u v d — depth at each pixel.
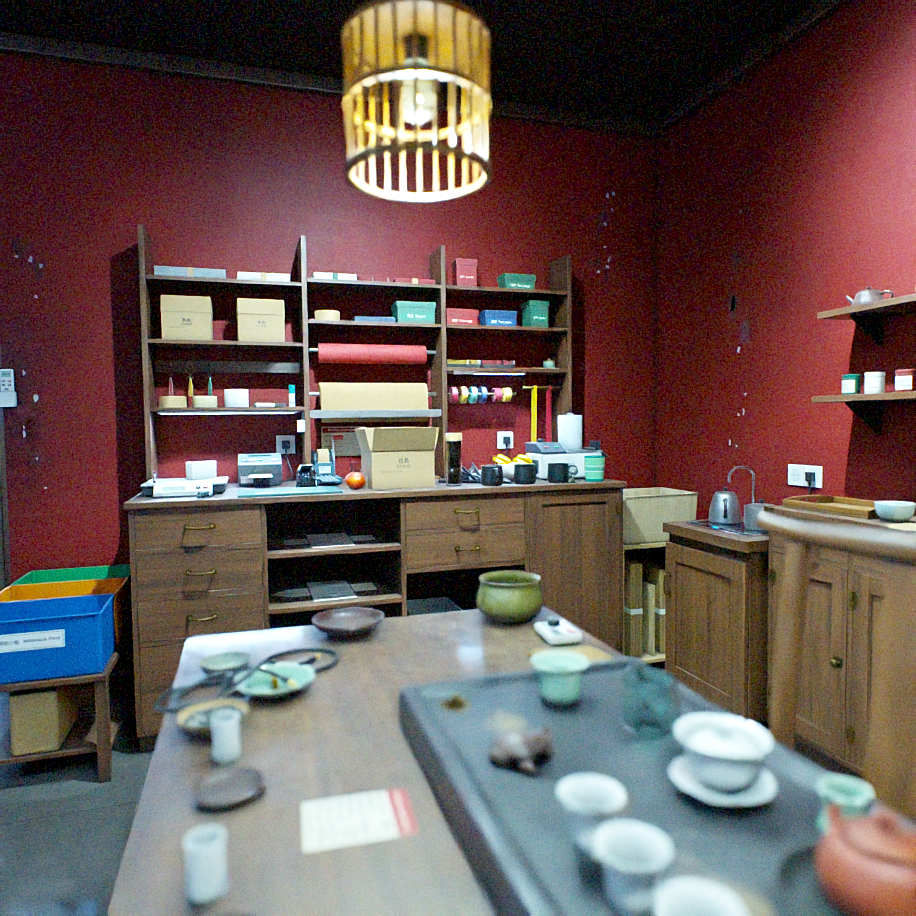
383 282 3.058
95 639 2.199
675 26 2.743
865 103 2.435
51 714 2.203
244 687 1.108
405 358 3.180
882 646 0.838
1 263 2.787
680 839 0.649
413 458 2.728
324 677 1.183
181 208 2.980
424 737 0.853
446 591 3.414
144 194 2.934
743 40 2.851
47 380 2.855
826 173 2.606
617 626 2.941
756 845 0.638
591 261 3.584
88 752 2.234
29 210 2.808
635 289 3.670
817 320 2.665
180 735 0.968
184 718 0.981
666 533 3.137
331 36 2.784
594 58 2.978
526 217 3.464
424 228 3.308
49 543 2.884
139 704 2.381
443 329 3.151
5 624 2.117
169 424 3.004
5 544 2.833
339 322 3.007
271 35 2.772
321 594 2.703
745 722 0.748
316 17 2.653
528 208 3.465
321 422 3.202
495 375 3.452
